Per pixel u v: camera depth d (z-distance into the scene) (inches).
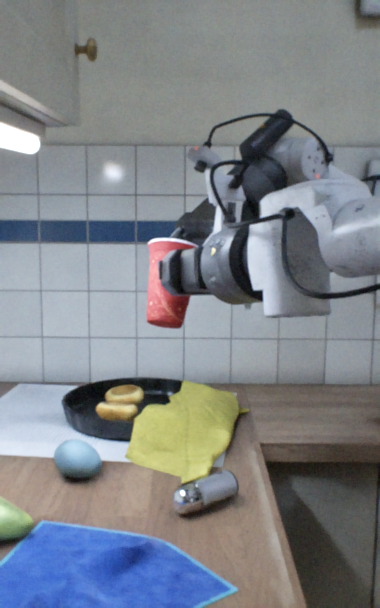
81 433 50.84
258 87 59.93
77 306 62.92
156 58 59.58
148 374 63.94
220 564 33.28
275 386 63.37
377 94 59.95
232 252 28.38
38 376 64.04
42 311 63.02
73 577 30.30
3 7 24.96
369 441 49.67
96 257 62.17
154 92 60.06
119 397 54.56
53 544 34.85
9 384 63.47
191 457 46.08
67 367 63.88
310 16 58.93
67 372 63.96
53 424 52.74
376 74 59.68
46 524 36.92
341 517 51.78
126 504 39.53
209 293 33.32
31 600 28.47
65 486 41.86
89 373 63.96
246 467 44.89
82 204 61.39
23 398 59.19
